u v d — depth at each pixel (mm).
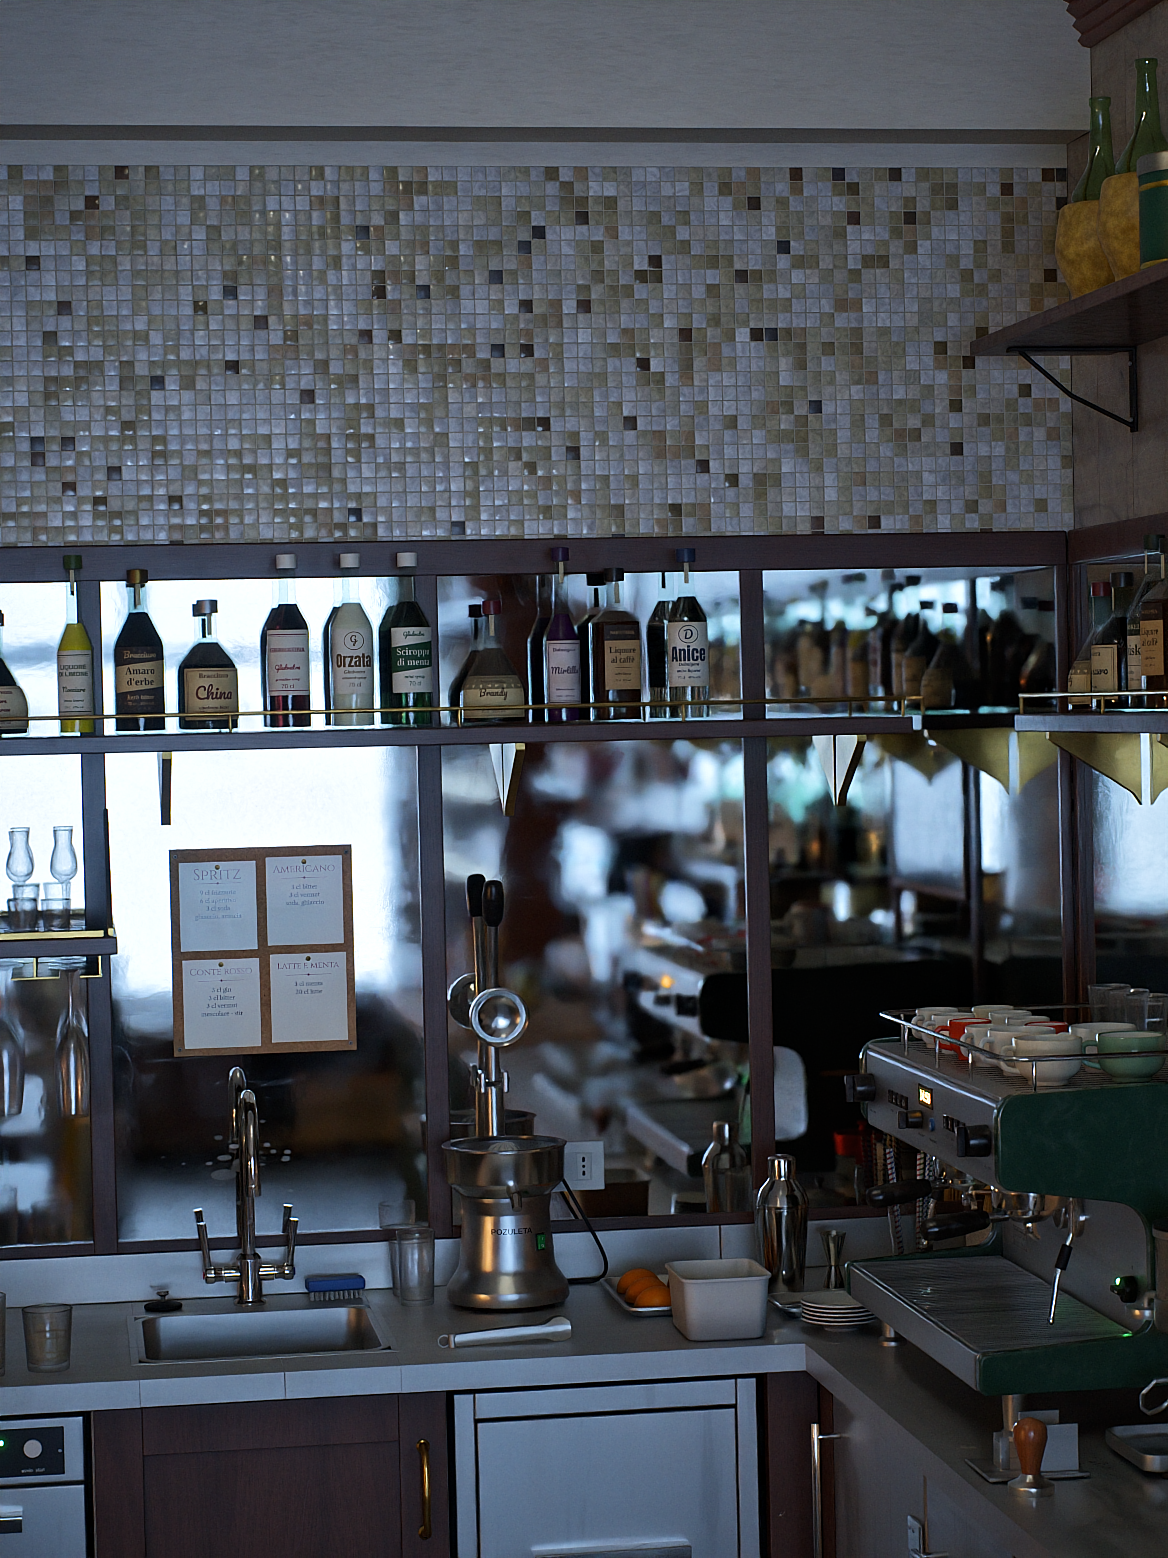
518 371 5413
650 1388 4858
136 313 5313
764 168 5472
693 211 5455
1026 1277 4696
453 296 5394
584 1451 4843
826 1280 5307
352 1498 4784
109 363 5308
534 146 5410
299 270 5354
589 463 5435
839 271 5496
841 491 5503
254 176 5339
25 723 5169
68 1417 4724
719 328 5465
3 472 5284
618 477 5442
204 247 5328
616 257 5436
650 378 5449
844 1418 4722
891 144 5506
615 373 5439
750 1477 4885
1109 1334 4267
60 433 5298
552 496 5426
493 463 5410
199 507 5334
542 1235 5189
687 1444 4868
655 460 5452
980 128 5385
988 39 5385
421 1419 4790
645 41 5295
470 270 5398
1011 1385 4152
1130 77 5215
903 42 5362
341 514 5371
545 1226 5211
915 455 5522
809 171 5485
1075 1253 4530
